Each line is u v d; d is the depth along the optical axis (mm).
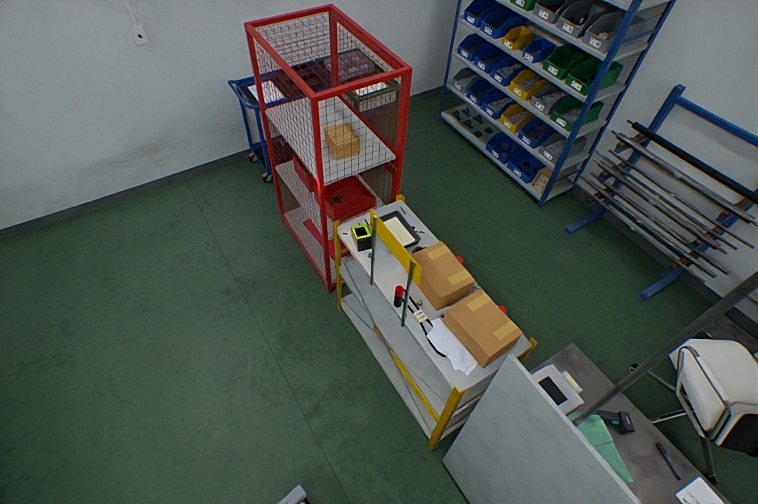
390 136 4679
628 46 3076
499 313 2127
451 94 5201
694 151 3146
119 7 2972
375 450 2703
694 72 2956
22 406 2801
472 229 3882
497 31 3714
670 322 3355
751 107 2775
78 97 3208
